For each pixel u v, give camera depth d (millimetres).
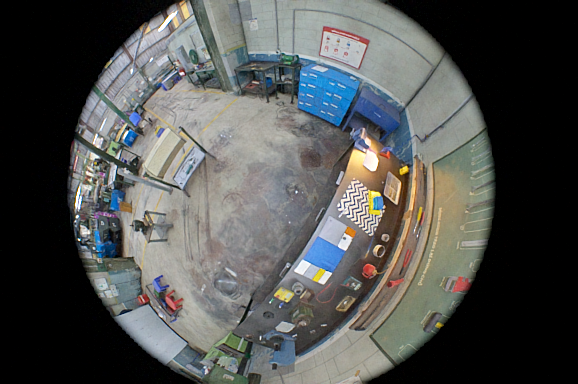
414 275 276
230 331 1018
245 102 2267
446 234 185
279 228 1592
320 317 547
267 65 1524
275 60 1557
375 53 591
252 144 1939
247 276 1412
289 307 595
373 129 1652
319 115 1955
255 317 565
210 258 1478
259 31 910
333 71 1255
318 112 1904
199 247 1521
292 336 479
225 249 1522
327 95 1470
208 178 1813
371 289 535
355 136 846
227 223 1622
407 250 401
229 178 1797
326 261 687
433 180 420
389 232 702
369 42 480
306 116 2080
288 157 1853
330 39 752
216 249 1520
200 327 964
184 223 1622
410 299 183
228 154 1910
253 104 2229
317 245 720
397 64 500
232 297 1297
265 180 1769
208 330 964
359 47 651
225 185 1770
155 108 2997
